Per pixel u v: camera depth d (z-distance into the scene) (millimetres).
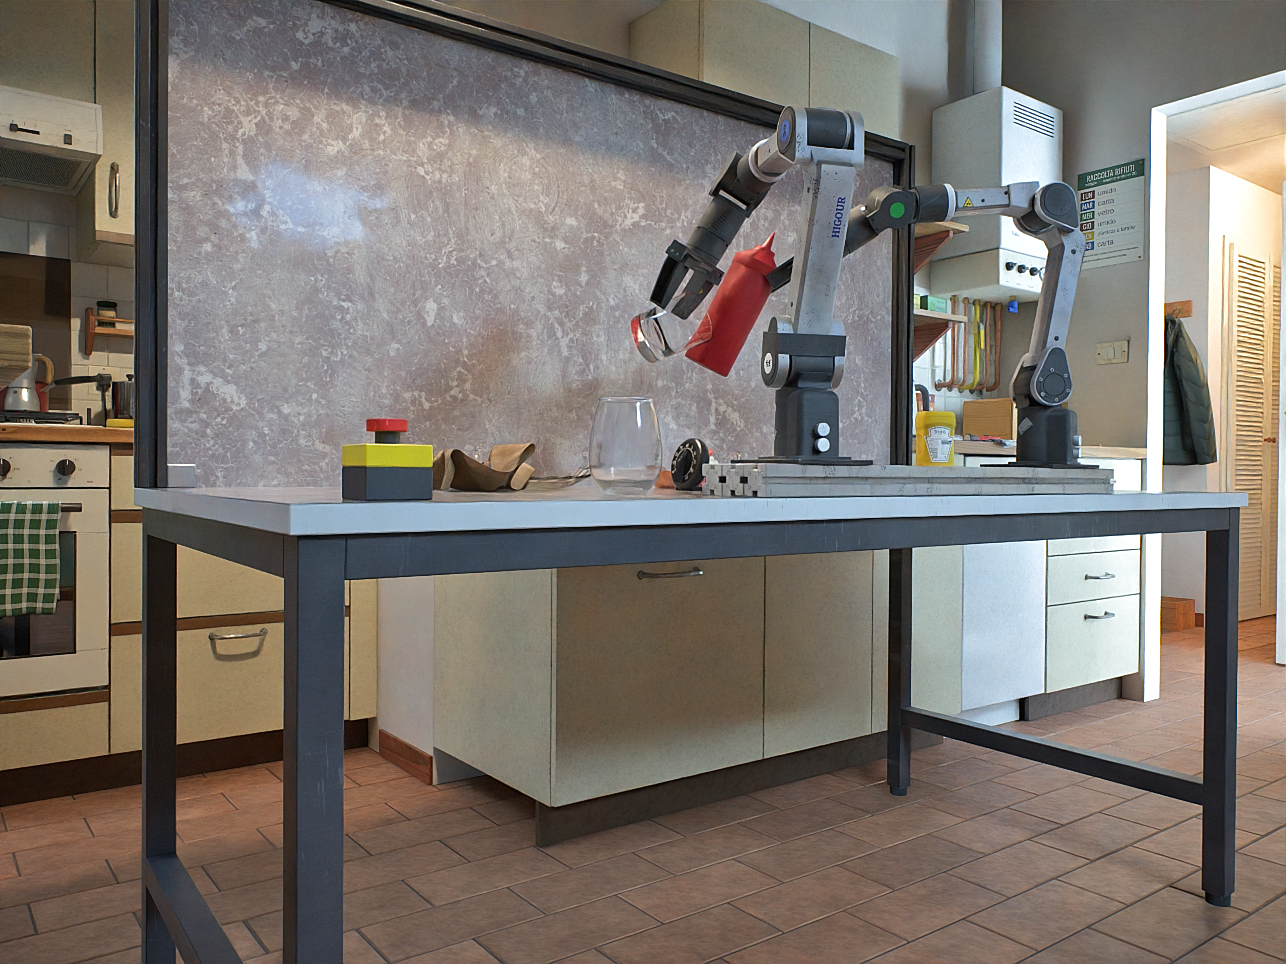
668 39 2705
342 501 901
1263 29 3194
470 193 1816
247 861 2017
